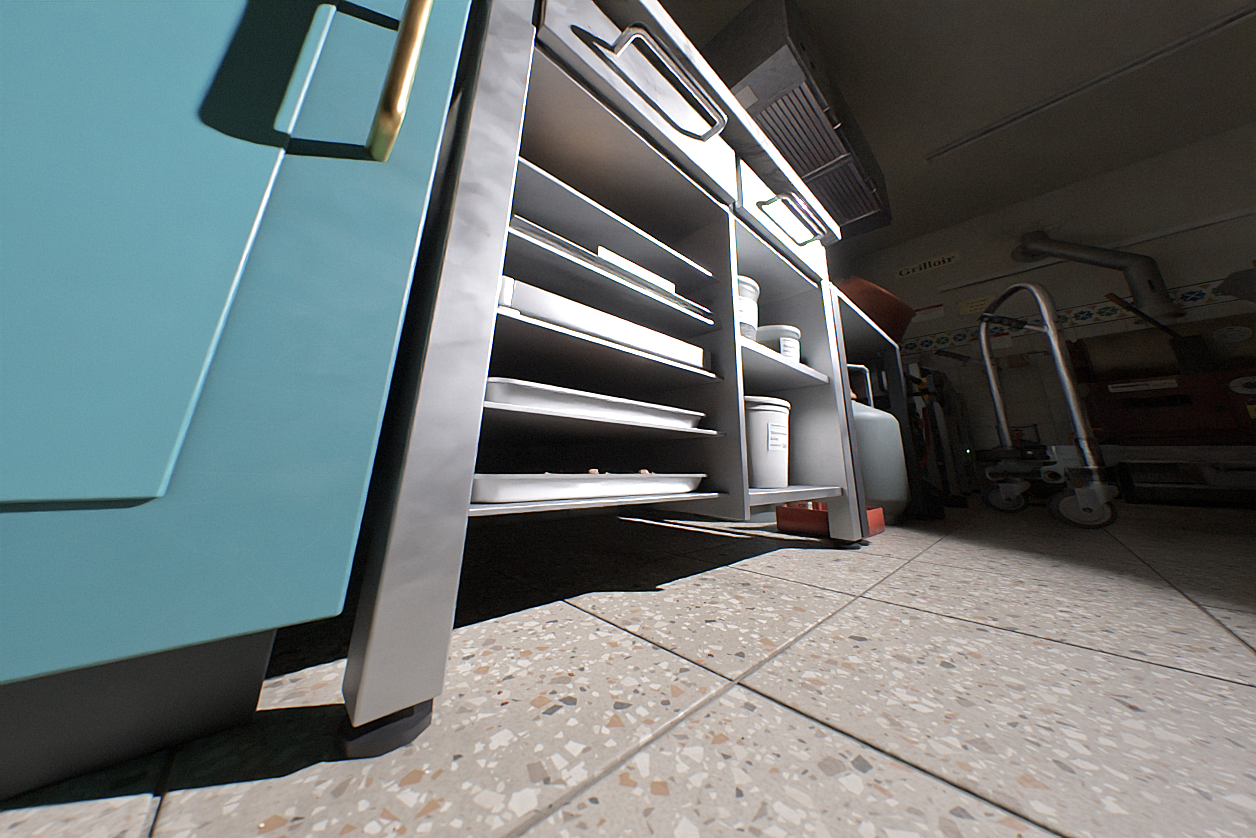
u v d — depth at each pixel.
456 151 0.279
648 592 0.414
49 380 0.132
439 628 0.203
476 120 0.276
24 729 0.155
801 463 0.741
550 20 0.342
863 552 0.632
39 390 0.130
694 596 0.403
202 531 0.152
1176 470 2.070
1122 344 1.960
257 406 0.170
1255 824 0.149
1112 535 0.856
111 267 0.146
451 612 0.208
